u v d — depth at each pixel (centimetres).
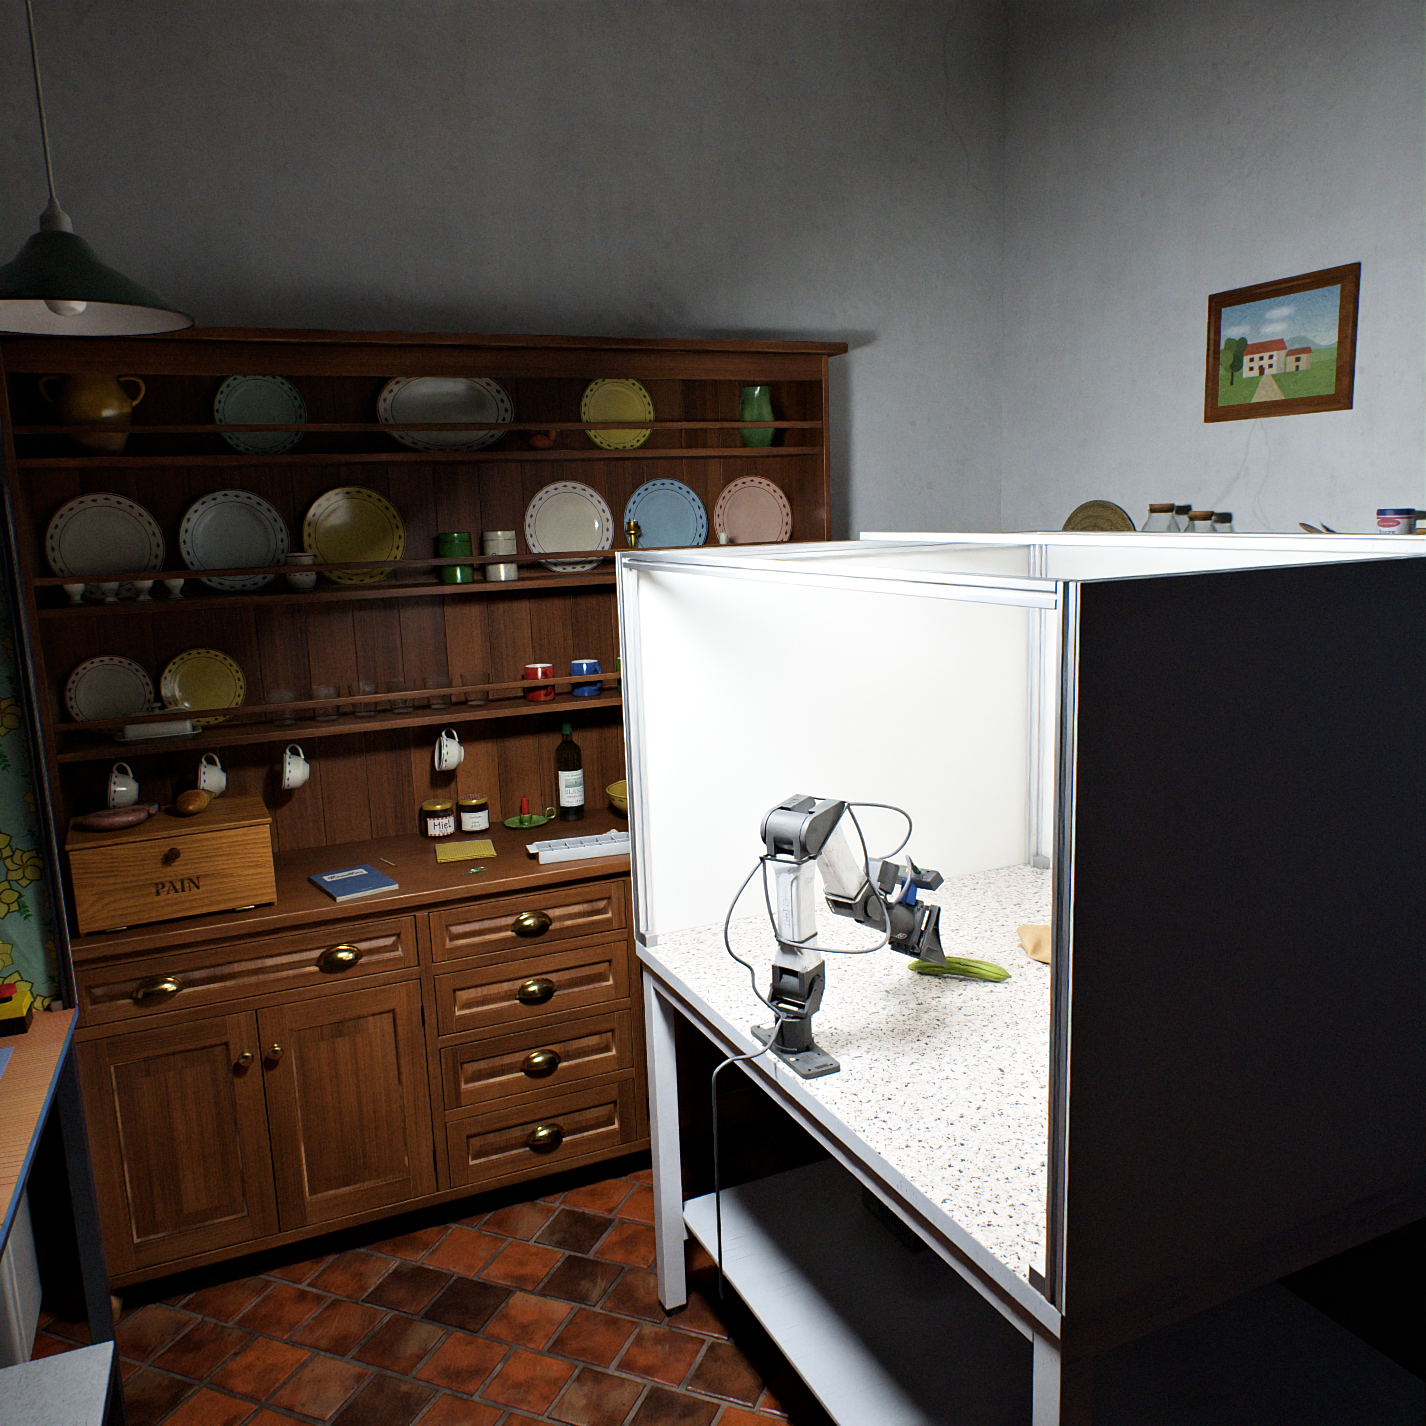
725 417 345.7
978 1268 148.1
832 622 260.0
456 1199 309.5
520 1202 307.2
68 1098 217.5
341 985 274.1
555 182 317.2
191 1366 251.8
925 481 377.9
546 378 301.4
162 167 280.0
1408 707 141.0
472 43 303.6
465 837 321.3
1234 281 297.2
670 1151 255.8
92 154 273.9
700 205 334.4
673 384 337.8
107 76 272.8
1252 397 294.2
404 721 299.0
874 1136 170.5
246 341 268.2
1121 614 120.0
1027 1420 198.9
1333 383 273.4
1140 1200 134.1
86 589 282.9
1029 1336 139.9
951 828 282.2
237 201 287.4
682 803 251.1
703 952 242.6
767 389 331.1
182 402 288.0
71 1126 218.5
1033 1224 148.7
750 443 333.6
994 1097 180.3
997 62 365.8
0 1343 238.9
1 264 270.0
